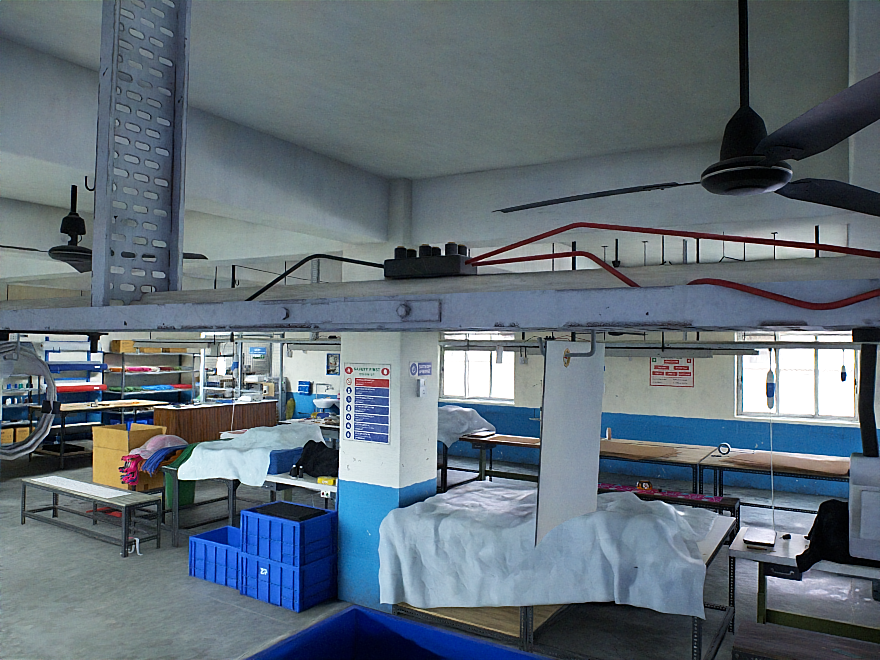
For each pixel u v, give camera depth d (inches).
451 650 63.91
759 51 101.48
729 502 237.34
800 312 13.80
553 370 17.96
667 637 166.12
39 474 357.58
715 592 197.35
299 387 517.53
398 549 165.11
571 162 163.04
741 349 265.42
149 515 255.85
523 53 104.09
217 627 168.74
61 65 107.06
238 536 215.84
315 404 493.38
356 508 187.18
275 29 96.91
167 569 211.56
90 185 120.68
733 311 14.50
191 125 128.93
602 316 16.06
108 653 152.71
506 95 121.81
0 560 215.55
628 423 384.48
